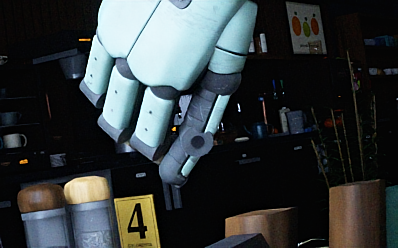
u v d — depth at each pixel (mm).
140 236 1206
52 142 4872
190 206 5038
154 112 484
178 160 496
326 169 6414
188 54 461
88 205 1100
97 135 5465
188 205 5024
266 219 445
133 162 4636
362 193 565
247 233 451
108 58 492
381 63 9350
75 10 5486
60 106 4957
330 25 8469
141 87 490
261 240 437
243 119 6962
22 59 4370
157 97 477
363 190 564
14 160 4207
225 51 467
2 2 4985
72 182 1107
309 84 7152
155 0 459
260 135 5893
